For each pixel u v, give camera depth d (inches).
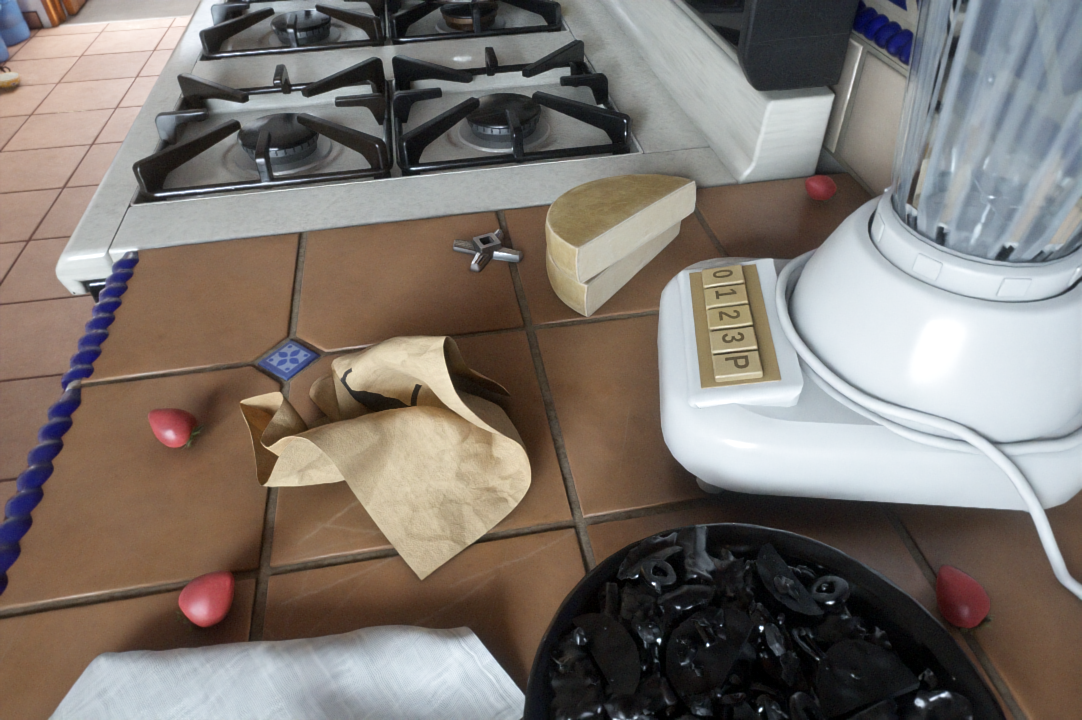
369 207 26.00
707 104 29.86
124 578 14.97
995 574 14.60
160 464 17.18
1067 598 14.19
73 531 15.84
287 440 14.65
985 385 13.18
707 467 15.05
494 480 16.15
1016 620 13.88
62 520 16.06
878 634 11.80
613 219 20.38
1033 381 13.12
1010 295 12.91
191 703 12.39
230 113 34.25
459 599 14.45
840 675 11.18
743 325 15.86
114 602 14.57
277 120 30.98
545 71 32.83
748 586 12.33
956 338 13.08
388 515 15.42
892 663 11.09
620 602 12.38
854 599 12.84
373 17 37.51
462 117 29.28
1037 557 14.86
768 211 24.83
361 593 14.59
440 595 14.52
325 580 14.83
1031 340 12.85
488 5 41.81
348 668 12.89
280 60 36.76
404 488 15.63
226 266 23.16
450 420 15.97
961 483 14.28
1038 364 13.02
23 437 66.91
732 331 15.74
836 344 14.53
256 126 30.62
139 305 21.75
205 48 36.98
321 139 31.76
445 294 21.81
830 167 28.31
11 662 13.70
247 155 30.80
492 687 12.95
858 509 15.81
